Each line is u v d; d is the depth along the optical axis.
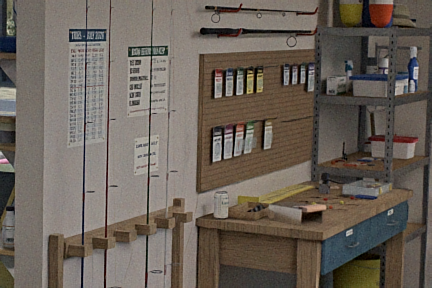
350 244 5.384
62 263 4.208
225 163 5.491
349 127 7.220
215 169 5.393
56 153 4.201
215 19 5.349
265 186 6.032
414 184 7.884
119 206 4.647
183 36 5.064
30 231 4.180
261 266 5.209
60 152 4.225
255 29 5.608
